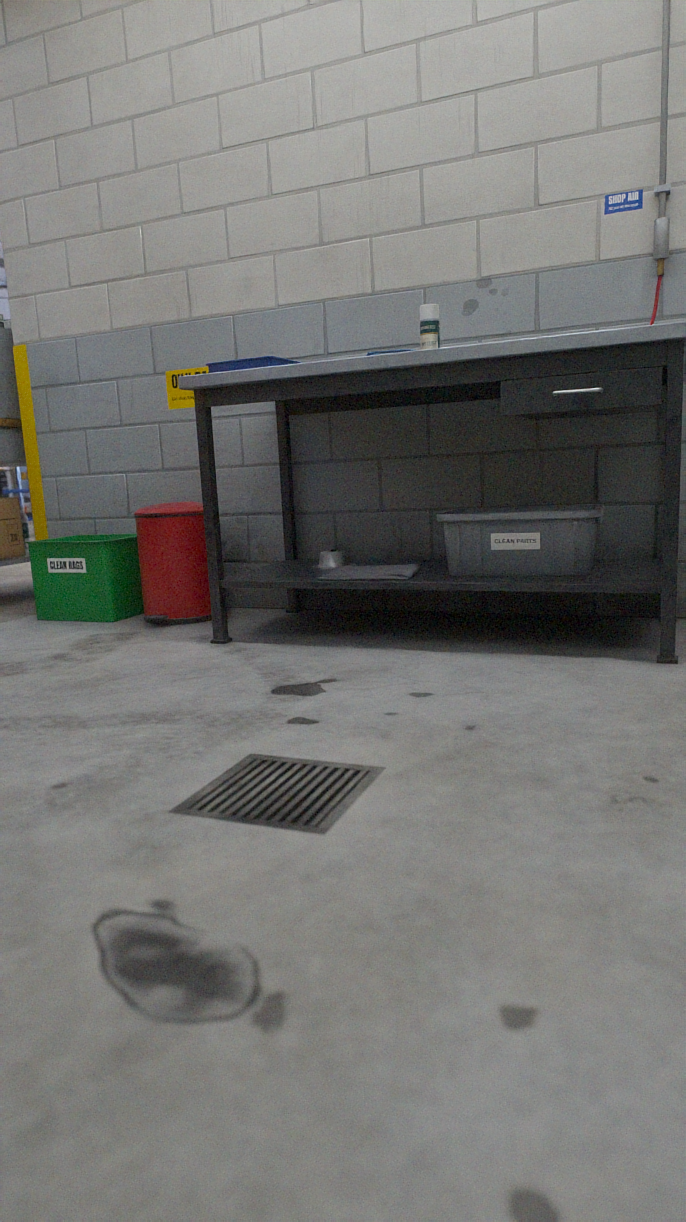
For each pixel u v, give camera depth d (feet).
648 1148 2.135
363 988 2.857
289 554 10.562
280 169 9.853
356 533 10.386
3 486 58.942
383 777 4.811
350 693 6.669
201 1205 2.033
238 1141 2.224
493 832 4.020
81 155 10.896
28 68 10.958
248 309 10.376
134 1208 2.033
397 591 10.322
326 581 8.337
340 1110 2.315
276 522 10.809
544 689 6.504
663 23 7.919
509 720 5.763
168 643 9.086
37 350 11.794
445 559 9.785
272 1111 2.323
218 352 10.657
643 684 6.506
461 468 9.695
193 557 10.134
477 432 9.535
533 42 8.523
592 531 7.723
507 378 7.221
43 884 3.718
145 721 6.172
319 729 5.772
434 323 8.572
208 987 2.906
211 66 9.946
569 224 8.721
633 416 8.839
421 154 9.179
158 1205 2.038
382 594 10.406
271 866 3.784
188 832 4.192
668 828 3.968
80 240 11.153
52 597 10.924
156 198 10.583
